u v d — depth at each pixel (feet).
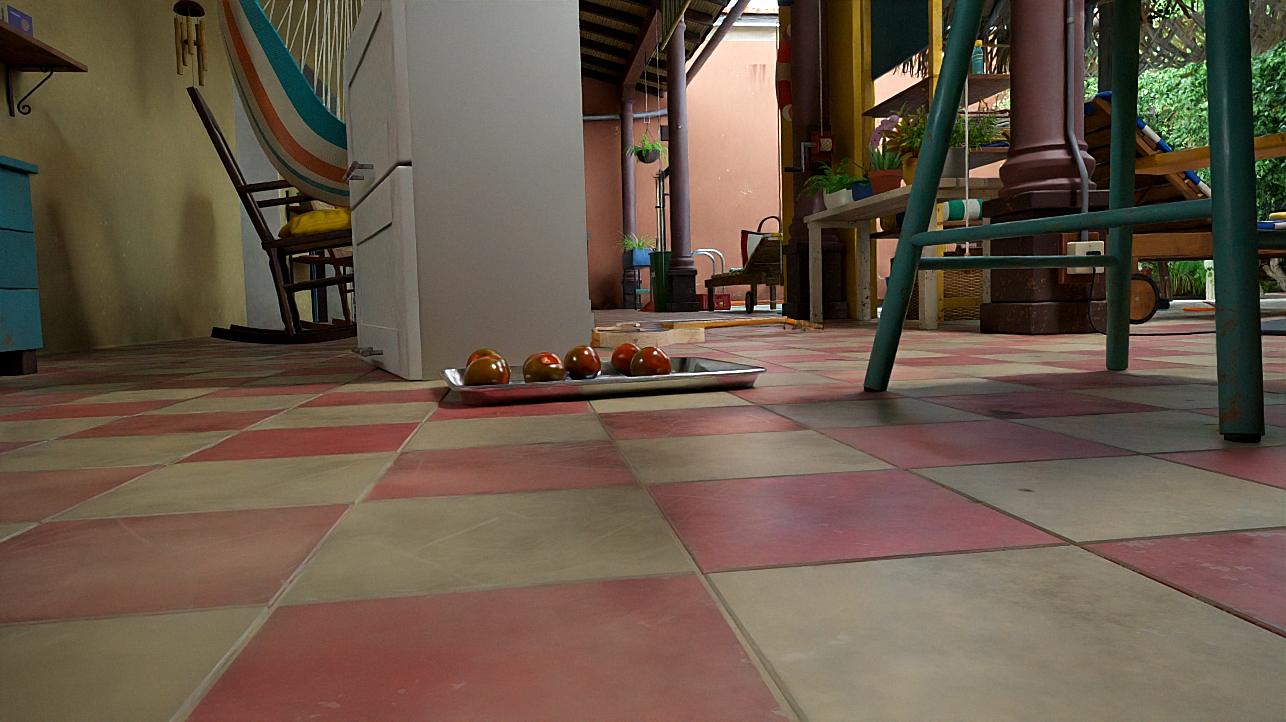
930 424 2.768
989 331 8.355
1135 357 5.065
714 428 2.823
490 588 1.313
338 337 10.981
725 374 3.892
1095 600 1.179
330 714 0.915
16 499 2.052
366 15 5.577
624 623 1.147
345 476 2.206
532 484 2.041
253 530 1.692
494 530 1.638
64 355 9.609
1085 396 3.350
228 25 7.486
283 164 7.836
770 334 9.452
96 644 1.130
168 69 13.900
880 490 1.870
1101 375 4.103
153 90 13.289
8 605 1.295
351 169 5.671
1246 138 2.402
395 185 4.890
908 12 12.209
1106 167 10.122
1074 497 1.756
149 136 13.078
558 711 0.906
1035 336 7.521
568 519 1.704
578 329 5.313
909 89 11.991
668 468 2.183
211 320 15.374
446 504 1.864
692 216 39.761
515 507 1.817
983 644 1.045
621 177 39.184
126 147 12.291
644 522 1.663
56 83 10.477
